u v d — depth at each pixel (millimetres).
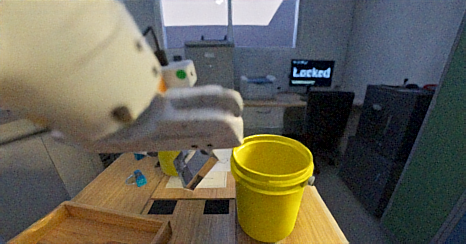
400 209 991
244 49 2114
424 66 1212
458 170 710
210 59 1539
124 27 88
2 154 840
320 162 1979
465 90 683
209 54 1521
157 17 1946
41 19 58
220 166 647
